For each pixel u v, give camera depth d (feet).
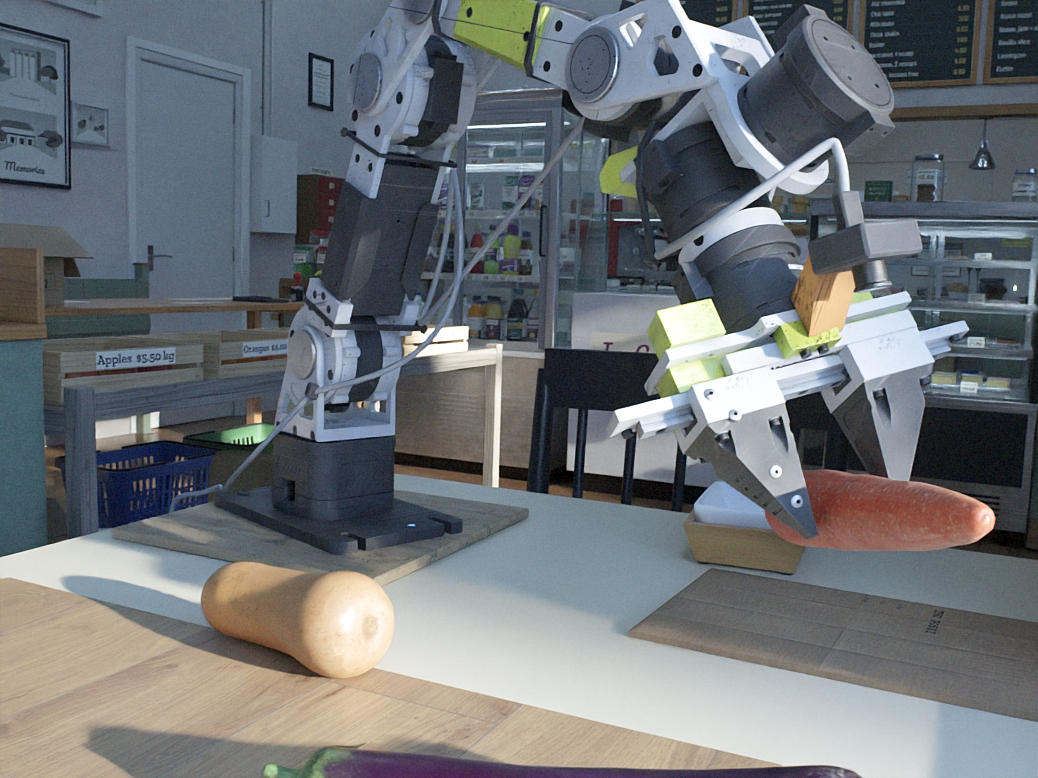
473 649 1.997
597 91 1.822
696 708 1.750
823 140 1.594
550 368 4.271
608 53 1.796
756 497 1.605
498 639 2.056
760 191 1.526
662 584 2.462
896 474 1.620
